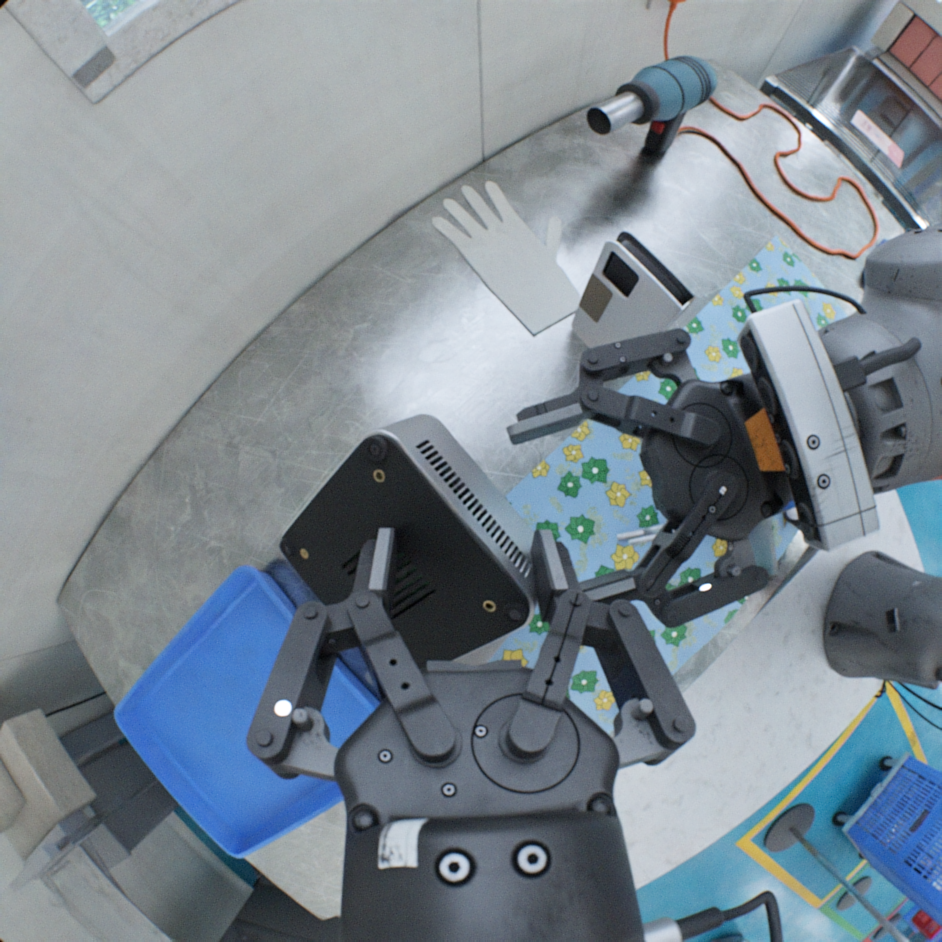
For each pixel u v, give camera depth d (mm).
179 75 154
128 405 362
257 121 234
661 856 489
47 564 383
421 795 87
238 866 1050
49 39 64
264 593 414
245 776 391
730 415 177
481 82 342
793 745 500
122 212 208
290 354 444
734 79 484
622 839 71
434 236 454
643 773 511
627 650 128
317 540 202
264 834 363
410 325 442
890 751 996
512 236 448
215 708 402
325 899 371
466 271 447
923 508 1103
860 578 488
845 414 107
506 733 103
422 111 338
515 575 170
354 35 213
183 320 348
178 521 430
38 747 342
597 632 143
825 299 431
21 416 241
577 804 85
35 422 260
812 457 112
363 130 316
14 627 370
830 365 109
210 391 444
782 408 119
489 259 446
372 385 437
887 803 806
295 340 446
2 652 363
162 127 179
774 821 1003
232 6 132
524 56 334
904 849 572
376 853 62
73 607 423
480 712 109
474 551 169
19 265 160
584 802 86
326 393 438
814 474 112
